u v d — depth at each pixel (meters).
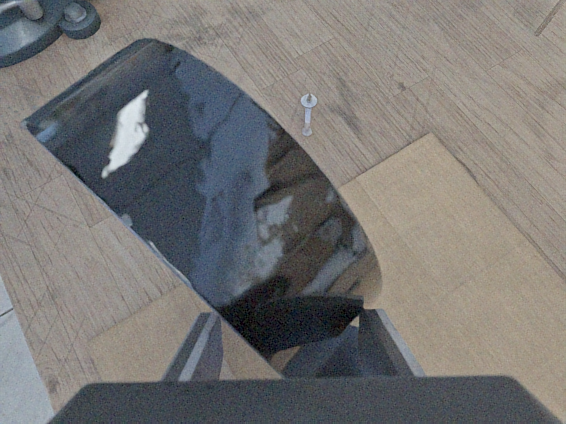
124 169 0.103
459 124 0.330
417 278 0.283
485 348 0.266
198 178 0.104
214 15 0.375
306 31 0.367
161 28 0.371
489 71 0.347
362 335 0.138
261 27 0.369
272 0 0.380
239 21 0.372
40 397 1.095
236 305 0.105
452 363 0.263
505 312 0.274
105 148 0.105
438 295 0.279
